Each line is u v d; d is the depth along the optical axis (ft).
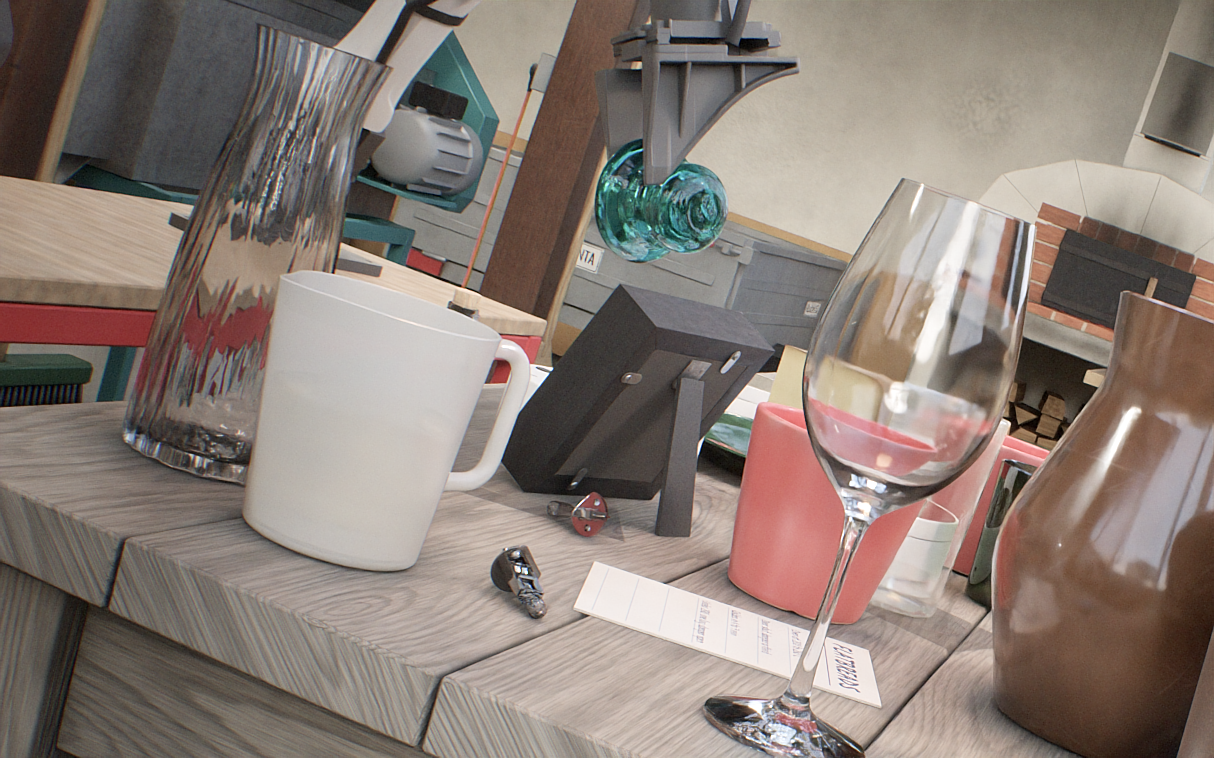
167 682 2.379
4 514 2.183
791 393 4.701
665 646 2.641
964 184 23.354
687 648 2.675
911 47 23.278
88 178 9.277
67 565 2.178
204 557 2.214
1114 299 20.344
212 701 2.373
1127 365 2.875
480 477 2.674
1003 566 2.912
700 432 3.636
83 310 3.320
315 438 2.350
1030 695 2.889
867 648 3.107
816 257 18.933
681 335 3.302
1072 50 23.055
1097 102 23.077
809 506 3.091
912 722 2.731
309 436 2.351
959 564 4.173
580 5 12.572
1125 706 2.823
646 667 2.495
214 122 9.806
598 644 2.519
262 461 2.375
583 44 12.593
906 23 23.258
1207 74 20.125
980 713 2.941
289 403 2.345
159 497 2.399
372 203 12.109
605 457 3.443
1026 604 2.853
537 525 3.106
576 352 3.287
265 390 2.353
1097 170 20.290
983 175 23.317
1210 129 20.174
